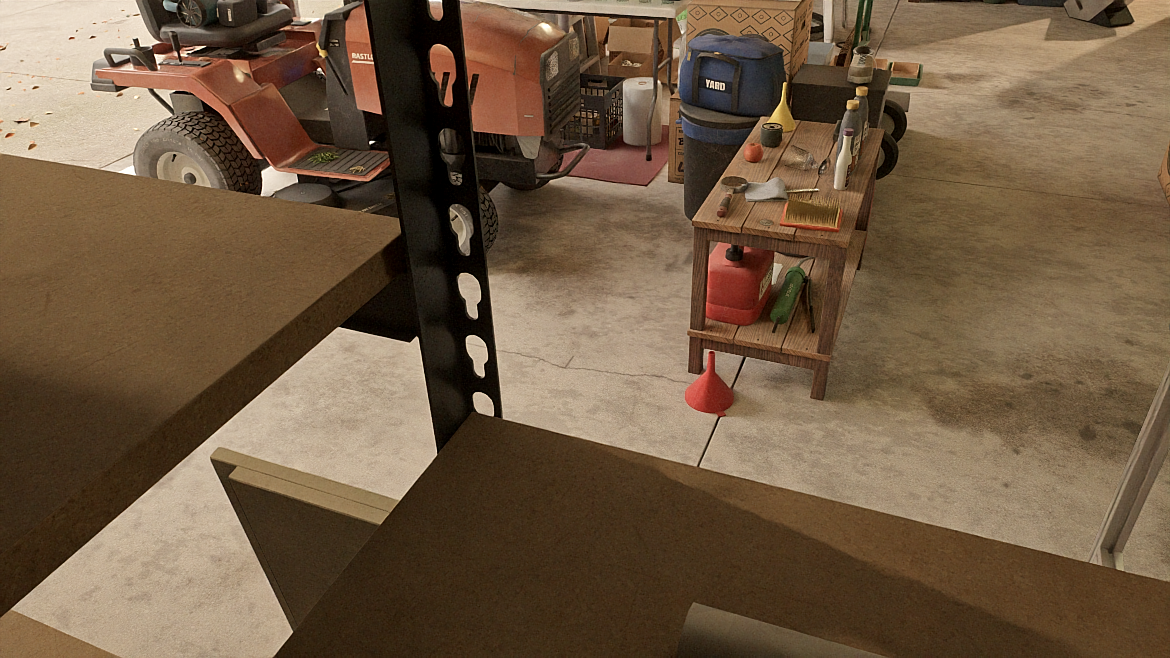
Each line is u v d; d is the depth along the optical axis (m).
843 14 6.240
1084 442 2.417
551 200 3.912
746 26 3.554
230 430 2.595
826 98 3.430
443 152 3.470
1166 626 0.343
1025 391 2.621
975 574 0.368
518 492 0.420
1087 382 2.648
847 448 2.432
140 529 2.258
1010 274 3.216
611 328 2.998
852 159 2.644
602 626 0.353
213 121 3.542
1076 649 0.335
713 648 0.306
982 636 0.342
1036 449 2.400
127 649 1.942
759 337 2.617
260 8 3.579
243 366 0.324
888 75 3.482
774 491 0.415
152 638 1.966
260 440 2.550
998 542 0.383
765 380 2.714
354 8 3.254
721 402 2.584
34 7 7.935
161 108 5.248
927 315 2.998
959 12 6.565
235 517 2.285
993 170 4.030
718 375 2.745
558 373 2.784
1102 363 2.727
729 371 2.761
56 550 0.261
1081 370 2.700
